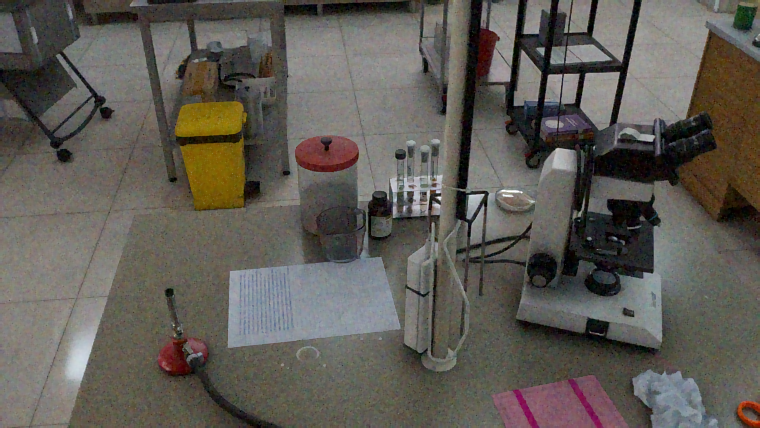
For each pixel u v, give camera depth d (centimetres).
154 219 147.0
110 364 111.6
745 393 106.5
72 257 275.3
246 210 150.0
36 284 260.9
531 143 327.9
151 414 103.1
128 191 317.6
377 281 129.7
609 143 103.6
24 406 211.2
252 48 418.2
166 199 311.9
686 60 459.6
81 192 316.8
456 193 93.6
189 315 121.6
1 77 318.7
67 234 288.7
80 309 249.2
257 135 321.4
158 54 465.7
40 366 225.4
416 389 107.5
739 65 274.9
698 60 459.8
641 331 111.6
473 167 336.8
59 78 360.5
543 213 112.1
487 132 368.4
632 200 106.0
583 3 566.6
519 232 143.2
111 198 312.5
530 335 117.6
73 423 101.5
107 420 102.0
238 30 506.7
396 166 337.4
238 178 297.5
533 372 110.5
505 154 347.9
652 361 112.4
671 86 422.1
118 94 410.0
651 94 411.7
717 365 111.6
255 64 396.2
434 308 106.4
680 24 523.4
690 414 100.1
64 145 355.6
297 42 484.9
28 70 317.9
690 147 97.6
